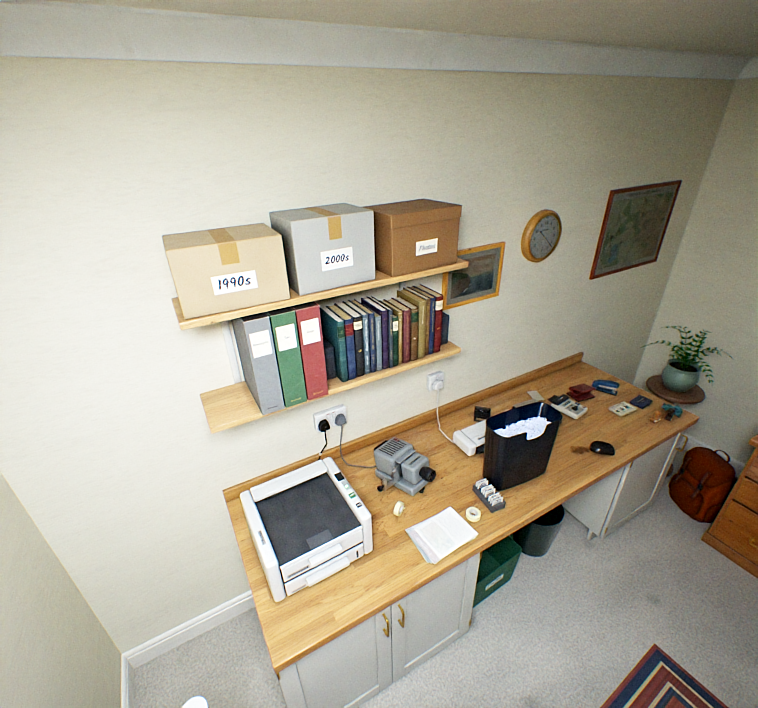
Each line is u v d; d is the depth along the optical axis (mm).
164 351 1324
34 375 1175
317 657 1312
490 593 2050
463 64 1393
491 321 2037
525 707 1657
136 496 1493
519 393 2290
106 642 1652
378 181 1436
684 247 2591
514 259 1931
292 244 1154
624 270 2422
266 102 1170
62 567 1460
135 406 1353
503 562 2166
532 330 2232
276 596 1287
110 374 1274
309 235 1163
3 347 1112
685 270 2620
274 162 1247
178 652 1881
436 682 1743
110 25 919
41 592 1266
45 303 1116
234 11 957
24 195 1003
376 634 1428
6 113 931
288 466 1768
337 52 1184
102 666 1547
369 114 1324
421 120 1419
